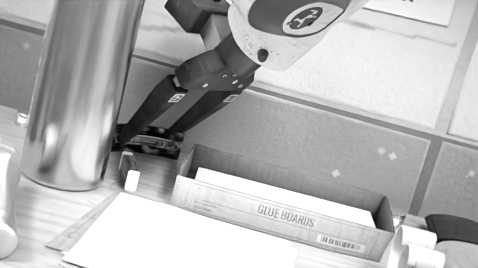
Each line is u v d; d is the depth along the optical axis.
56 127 0.790
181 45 1.021
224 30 0.903
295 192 0.950
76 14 0.764
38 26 1.027
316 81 1.021
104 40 0.772
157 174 0.930
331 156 1.041
